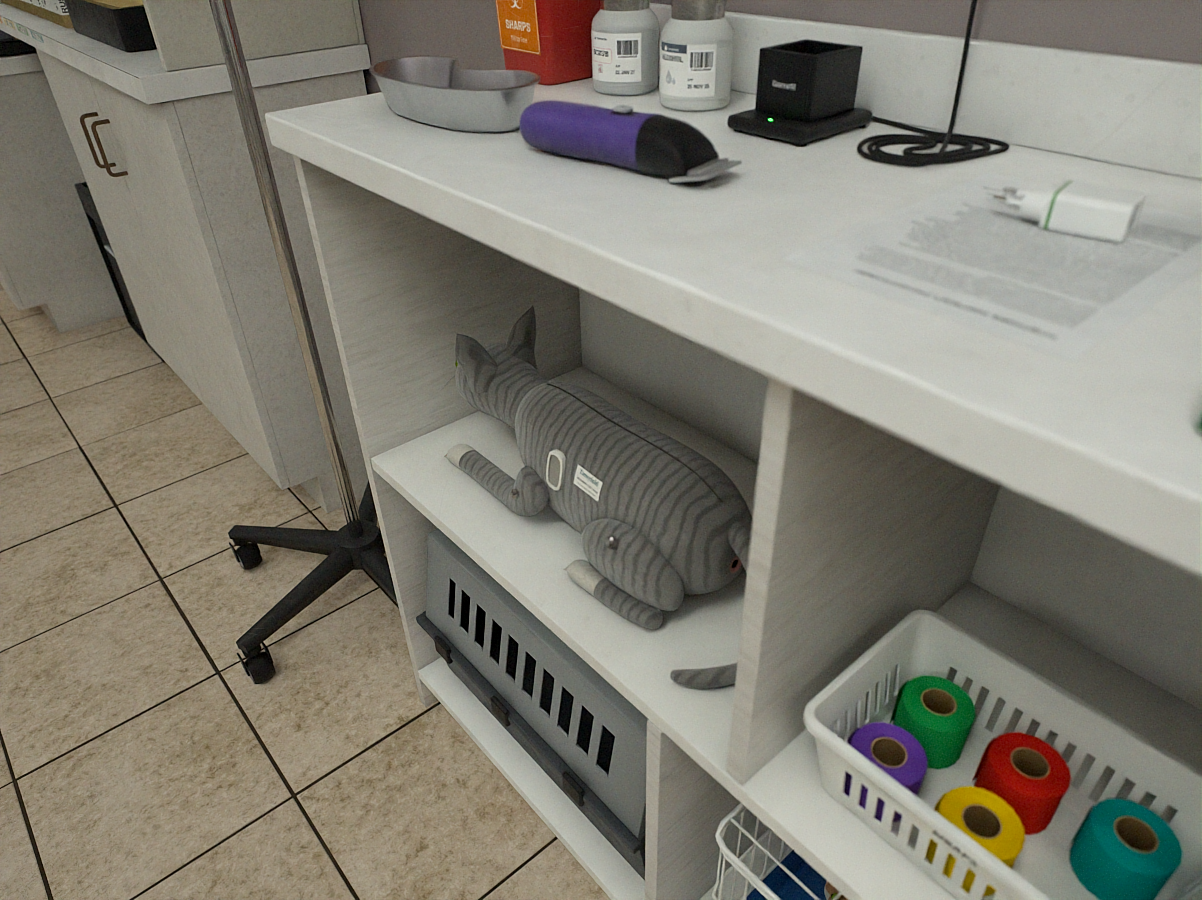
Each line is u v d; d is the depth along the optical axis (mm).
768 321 416
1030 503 762
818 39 752
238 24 1267
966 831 576
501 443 1078
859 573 635
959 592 837
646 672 763
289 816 1194
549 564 886
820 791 660
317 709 1348
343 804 1208
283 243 1191
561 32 865
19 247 2356
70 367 2337
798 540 537
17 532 1740
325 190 872
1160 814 591
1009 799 610
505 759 1160
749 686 599
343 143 716
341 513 1766
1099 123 608
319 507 1786
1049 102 628
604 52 819
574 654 954
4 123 2216
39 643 1482
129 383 2253
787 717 666
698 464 778
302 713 1342
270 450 1614
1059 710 627
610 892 1006
